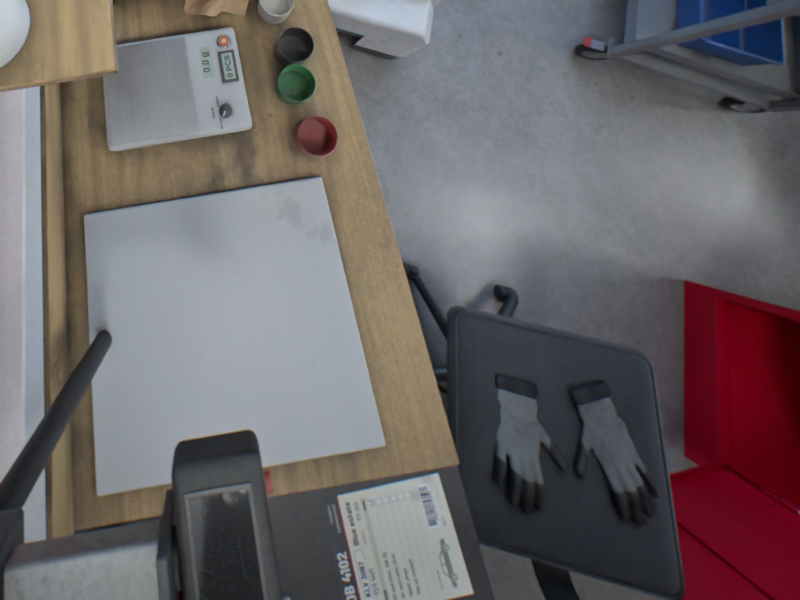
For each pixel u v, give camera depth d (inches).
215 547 10.87
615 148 61.67
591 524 35.06
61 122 32.10
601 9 69.22
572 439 36.94
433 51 67.99
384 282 27.48
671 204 58.80
